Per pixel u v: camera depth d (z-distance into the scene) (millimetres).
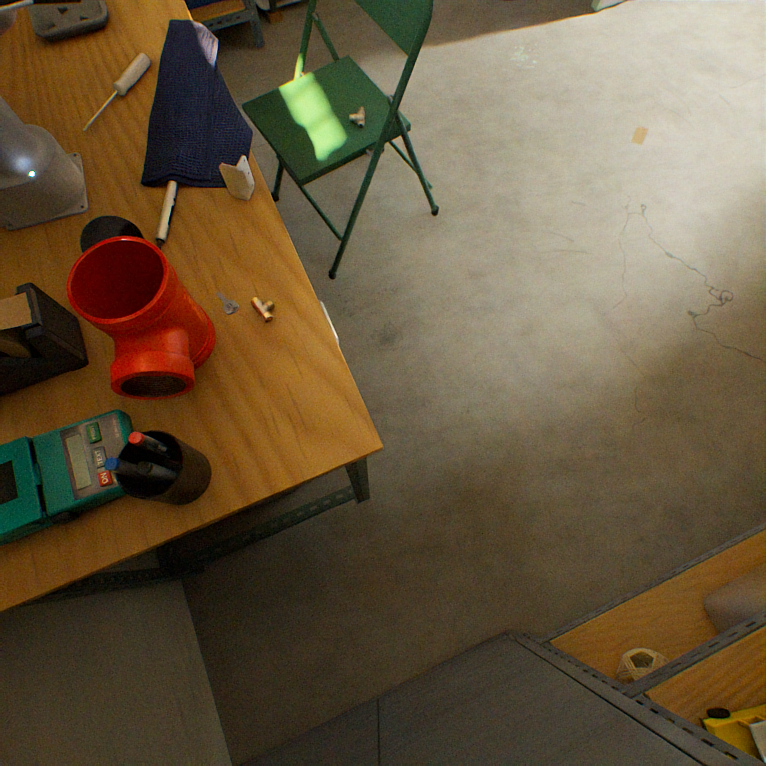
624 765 527
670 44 2030
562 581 1306
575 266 1652
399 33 1079
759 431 1451
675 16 2090
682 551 1332
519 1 2124
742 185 1773
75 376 656
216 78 847
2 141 639
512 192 1761
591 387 1499
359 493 1157
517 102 1915
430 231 1702
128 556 577
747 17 2088
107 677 842
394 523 1358
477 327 1571
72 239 734
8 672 646
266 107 1314
